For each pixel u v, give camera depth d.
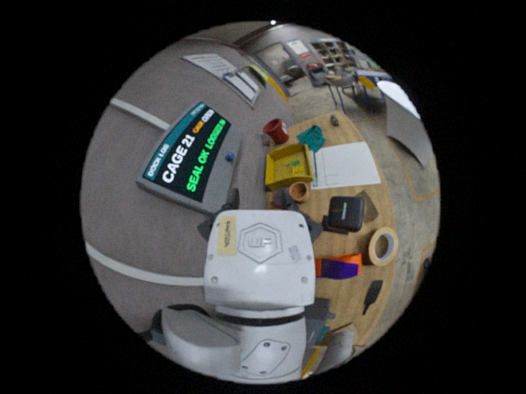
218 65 0.358
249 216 0.116
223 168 0.334
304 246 0.090
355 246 0.252
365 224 0.251
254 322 0.074
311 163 0.457
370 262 0.195
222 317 0.062
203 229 0.127
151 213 0.183
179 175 0.219
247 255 0.083
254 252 0.086
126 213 0.124
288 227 0.105
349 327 0.107
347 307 0.172
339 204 0.180
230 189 0.402
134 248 0.125
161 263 0.175
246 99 0.569
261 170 0.582
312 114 1.755
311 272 0.072
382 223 0.206
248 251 0.086
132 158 0.136
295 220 0.113
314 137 0.462
